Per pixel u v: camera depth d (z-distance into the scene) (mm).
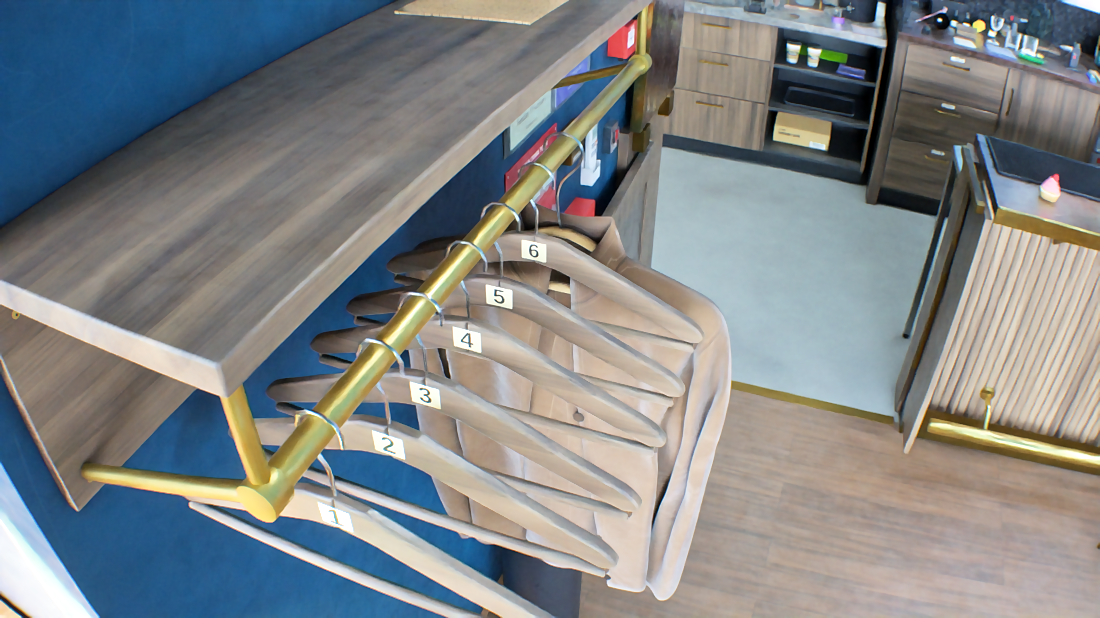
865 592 2192
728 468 2638
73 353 600
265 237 496
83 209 533
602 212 2302
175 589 810
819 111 4337
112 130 614
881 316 3362
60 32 526
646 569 1317
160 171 582
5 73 484
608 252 1001
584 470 712
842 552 2325
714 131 4528
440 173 594
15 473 567
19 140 516
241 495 498
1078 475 2524
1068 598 2079
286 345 959
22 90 505
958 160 2630
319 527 1122
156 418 722
